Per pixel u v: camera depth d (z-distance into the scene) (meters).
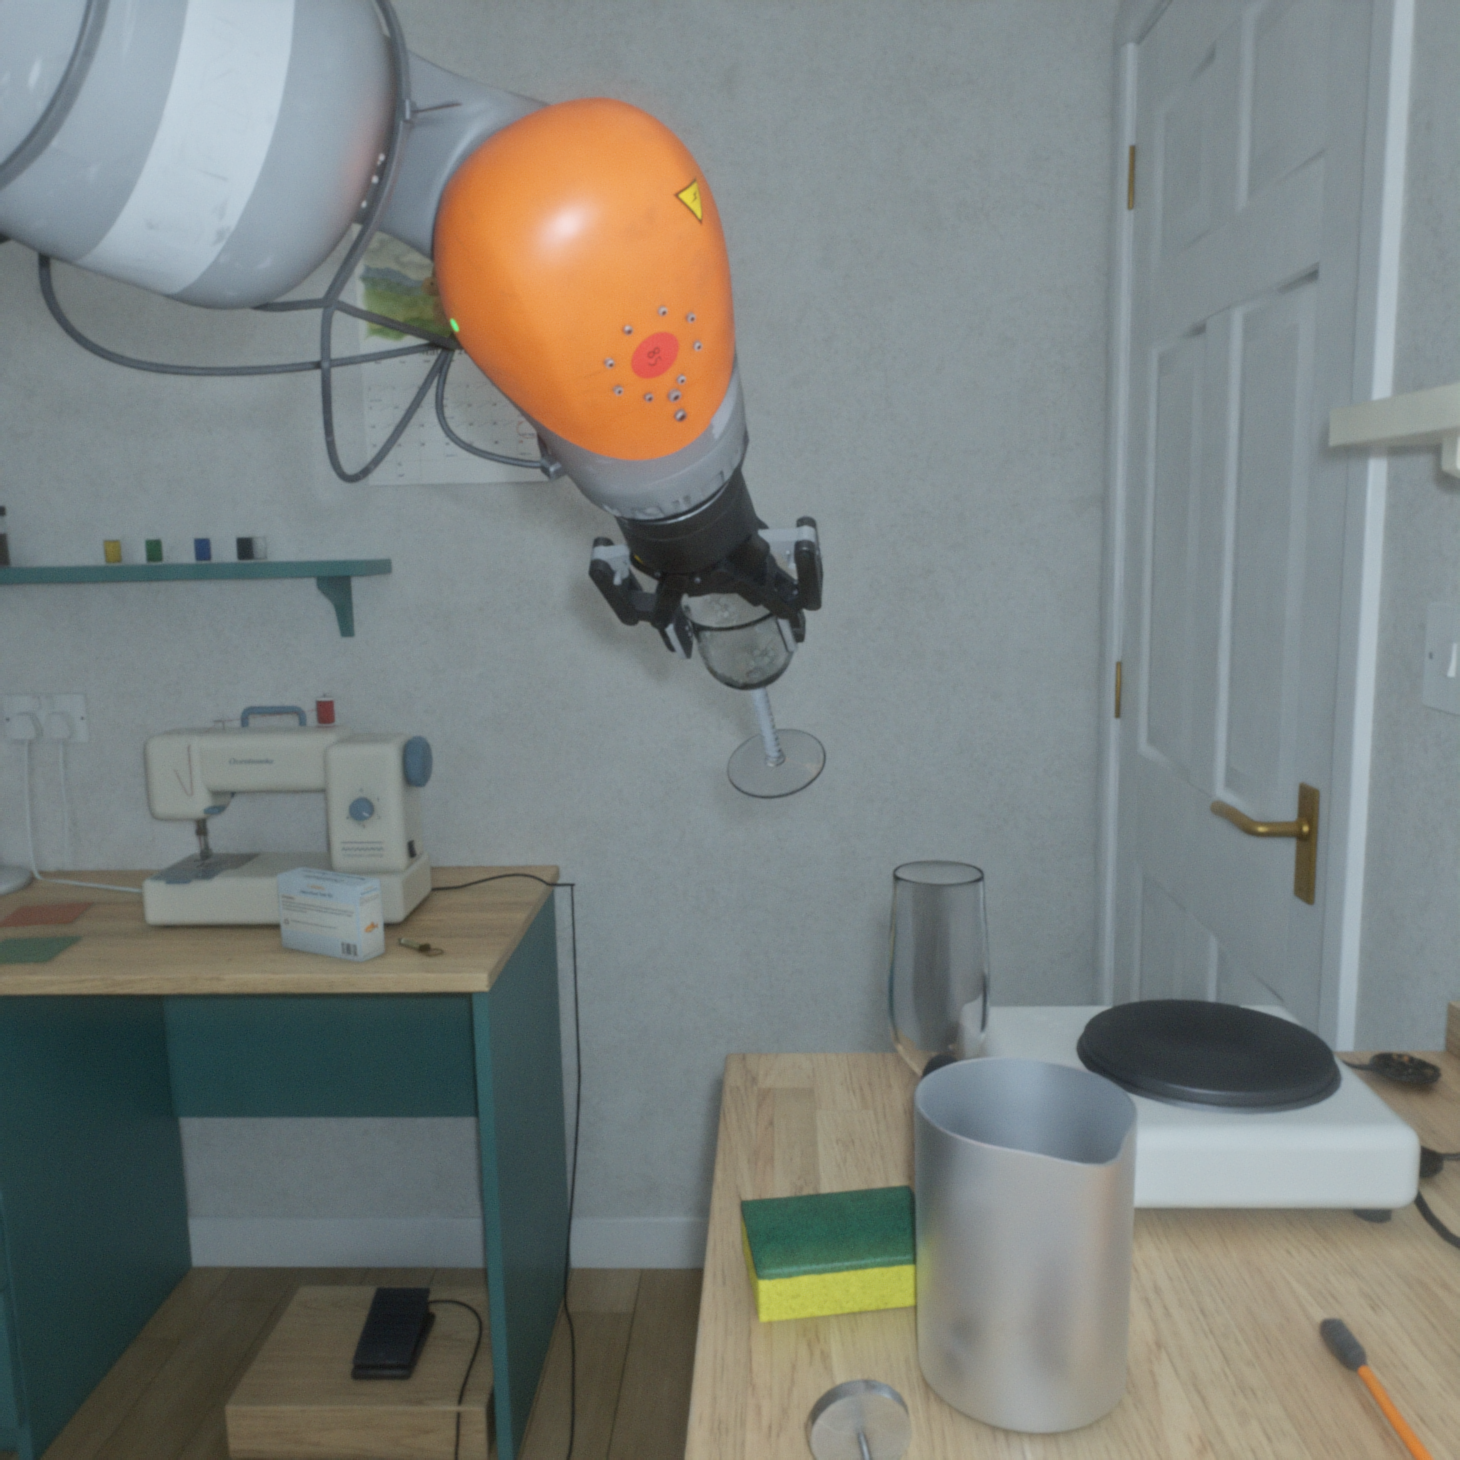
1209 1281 0.700
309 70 0.416
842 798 2.167
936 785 2.157
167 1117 2.259
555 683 2.158
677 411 0.587
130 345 2.101
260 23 0.403
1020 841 2.165
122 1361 2.079
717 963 2.224
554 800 2.191
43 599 2.175
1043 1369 0.574
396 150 0.466
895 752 2.151
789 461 2.083
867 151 2.003
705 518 0.677
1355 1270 0.707
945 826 2.167
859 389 2.060
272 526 2.138
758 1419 0.599
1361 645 1.143
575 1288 2.251
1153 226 1.805
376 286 2.064
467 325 0.551
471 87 0.577
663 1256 2.299
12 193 0.393
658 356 0.552
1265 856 1.420
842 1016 2.229
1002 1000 2.211
